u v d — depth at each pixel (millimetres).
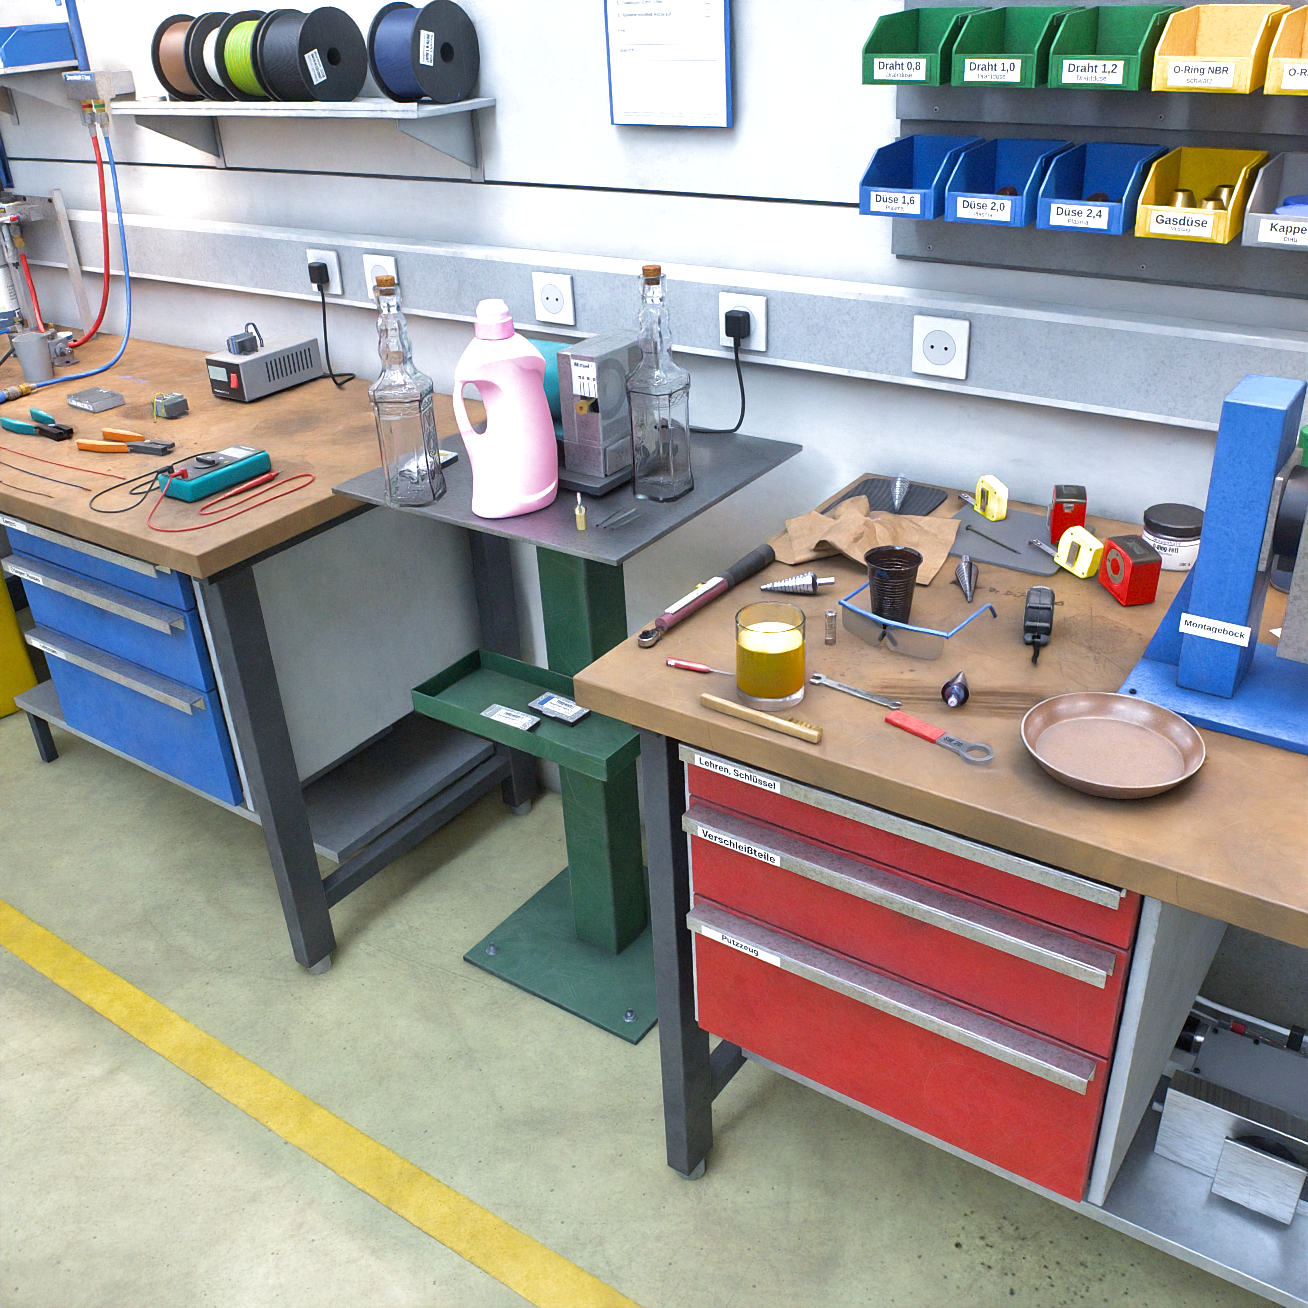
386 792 2547
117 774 2988
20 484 2150
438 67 2049
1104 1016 1288
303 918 2281
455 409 1709
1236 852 1138
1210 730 1314
